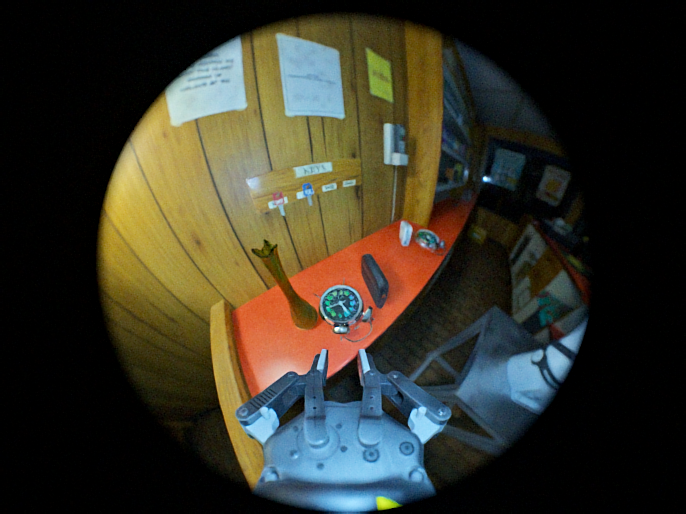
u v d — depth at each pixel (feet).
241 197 0.818
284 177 0.918
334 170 1.154
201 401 1.138
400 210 2.361
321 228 1.488
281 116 0.640
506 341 0.773
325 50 0.354
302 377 0.286
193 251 0.701
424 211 2.061
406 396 0.204
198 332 0.919
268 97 0.485
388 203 2.029
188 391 0.889
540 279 1.698
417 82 0.802
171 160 0.320
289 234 1.273
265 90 0.435
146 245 0.377
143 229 0.331
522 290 2.779
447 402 1.764
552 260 1.335
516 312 2.383
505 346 0.741
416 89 0.891
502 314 1.022
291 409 0.846
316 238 1.512
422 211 2.093
